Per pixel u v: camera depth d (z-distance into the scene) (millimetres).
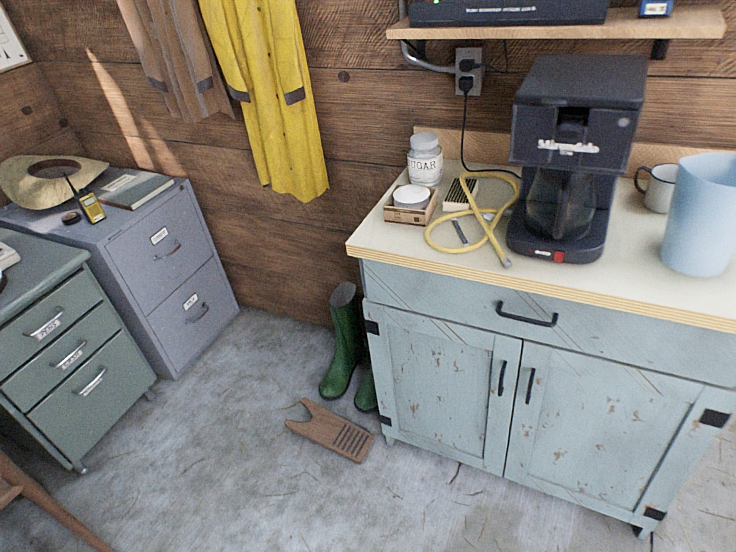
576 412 1119
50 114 1958
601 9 872
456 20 987
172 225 1820
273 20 1206
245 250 2043
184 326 1984
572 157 797
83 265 1504
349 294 1830
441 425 1408
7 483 1201
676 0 922
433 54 1187
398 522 1461
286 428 1764
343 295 1828
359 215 1633
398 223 1113
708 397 920
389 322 1203
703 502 1406
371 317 1222
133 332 1872
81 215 1713
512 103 1177
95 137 2012
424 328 1159
